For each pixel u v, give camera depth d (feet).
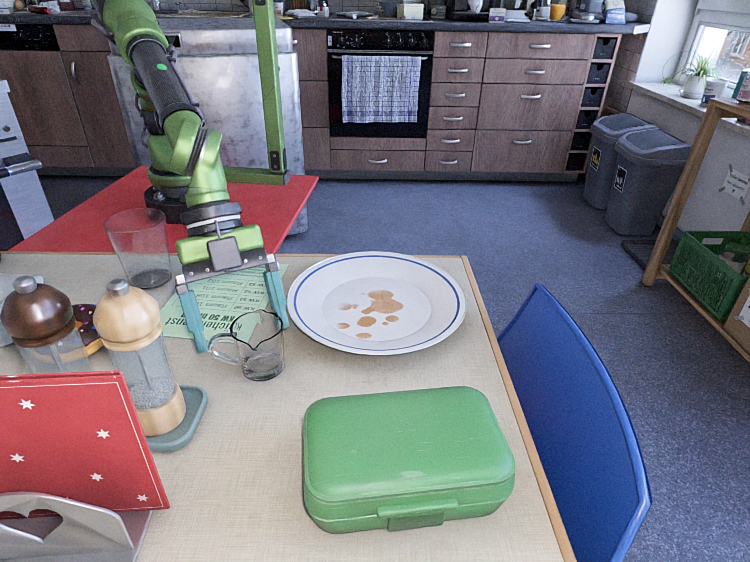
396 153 9.864
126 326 1.392
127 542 1.299
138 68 1.942
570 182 10.579
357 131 9.614
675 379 5.388
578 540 1.624
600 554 1.443
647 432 4.748
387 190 10.010
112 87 9.119
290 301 2.228
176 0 9.981
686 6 8.925
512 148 9.833
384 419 1.475
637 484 1.310
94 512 1.217
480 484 1.316
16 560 1.294
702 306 6.087
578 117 9.553
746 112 5.197
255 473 1.546
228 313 2.263
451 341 2.124
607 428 1.600
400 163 9.979
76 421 1.200
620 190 8.258
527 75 9.080
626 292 6.878
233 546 1.348
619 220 8.364
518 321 2.308
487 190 10.102
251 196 3.831
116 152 9.792
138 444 1.263
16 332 1.404
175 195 3.389
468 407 1.522
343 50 8.810
